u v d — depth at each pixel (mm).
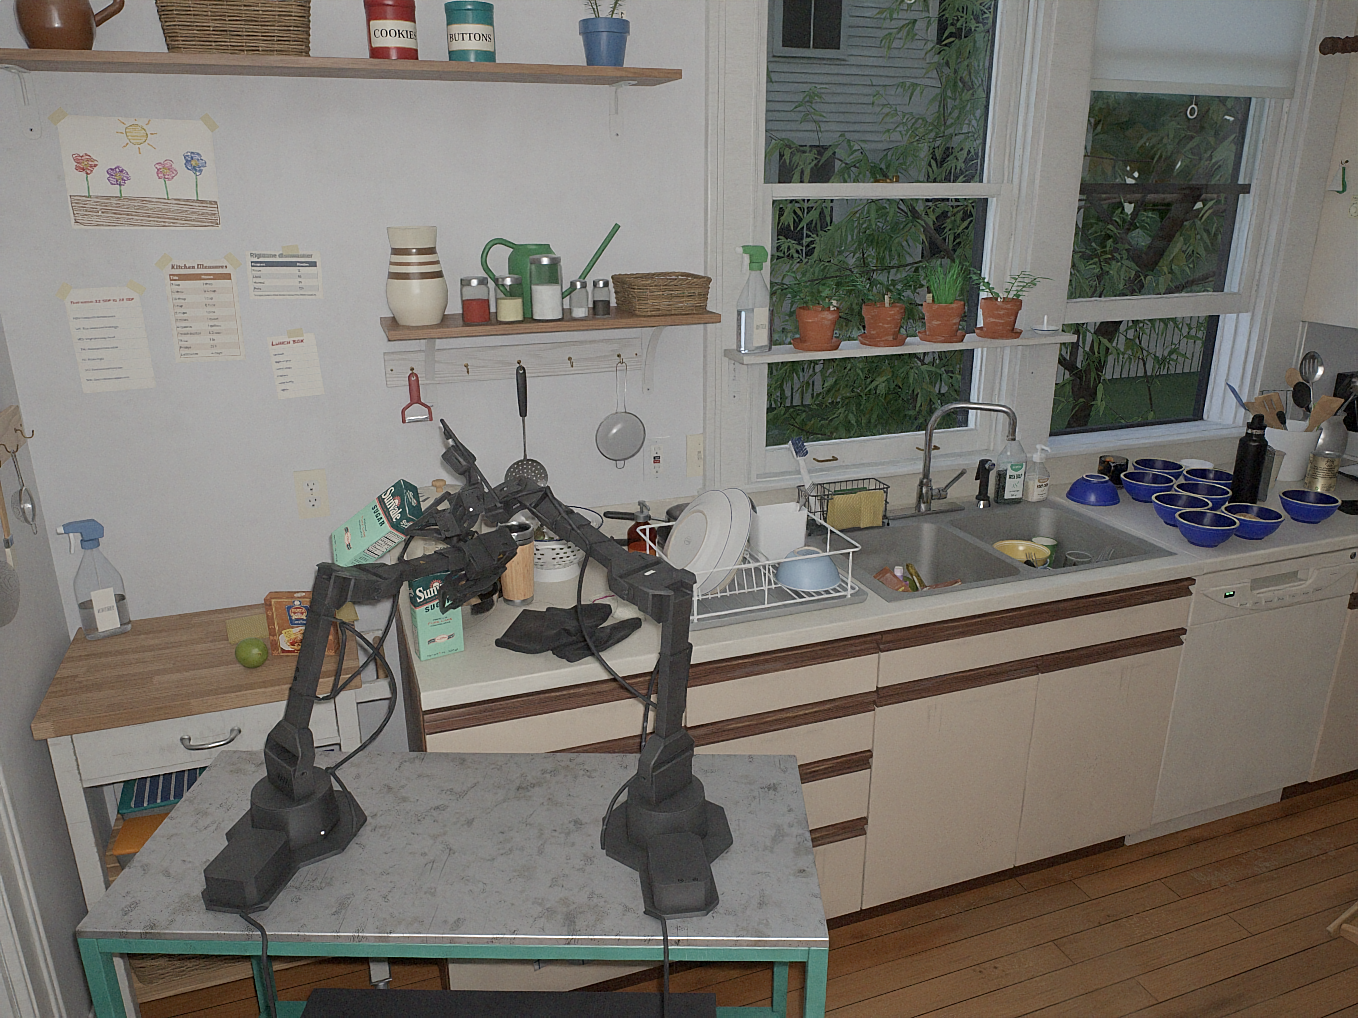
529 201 2264
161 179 1999
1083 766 2523
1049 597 2279
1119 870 2701
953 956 2404
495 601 2069
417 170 2162
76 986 1947
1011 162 2752
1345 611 2716
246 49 1831
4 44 1845
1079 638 2380
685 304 2276
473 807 1662
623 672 1944
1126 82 2736
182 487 2188
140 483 2156
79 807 1861
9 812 1631
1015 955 2406
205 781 1734
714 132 2333
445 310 2271
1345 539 2587
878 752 2265
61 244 1973
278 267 2122
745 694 2086
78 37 1768
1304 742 2830
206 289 2087
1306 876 2670
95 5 1876
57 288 1993
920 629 2193
